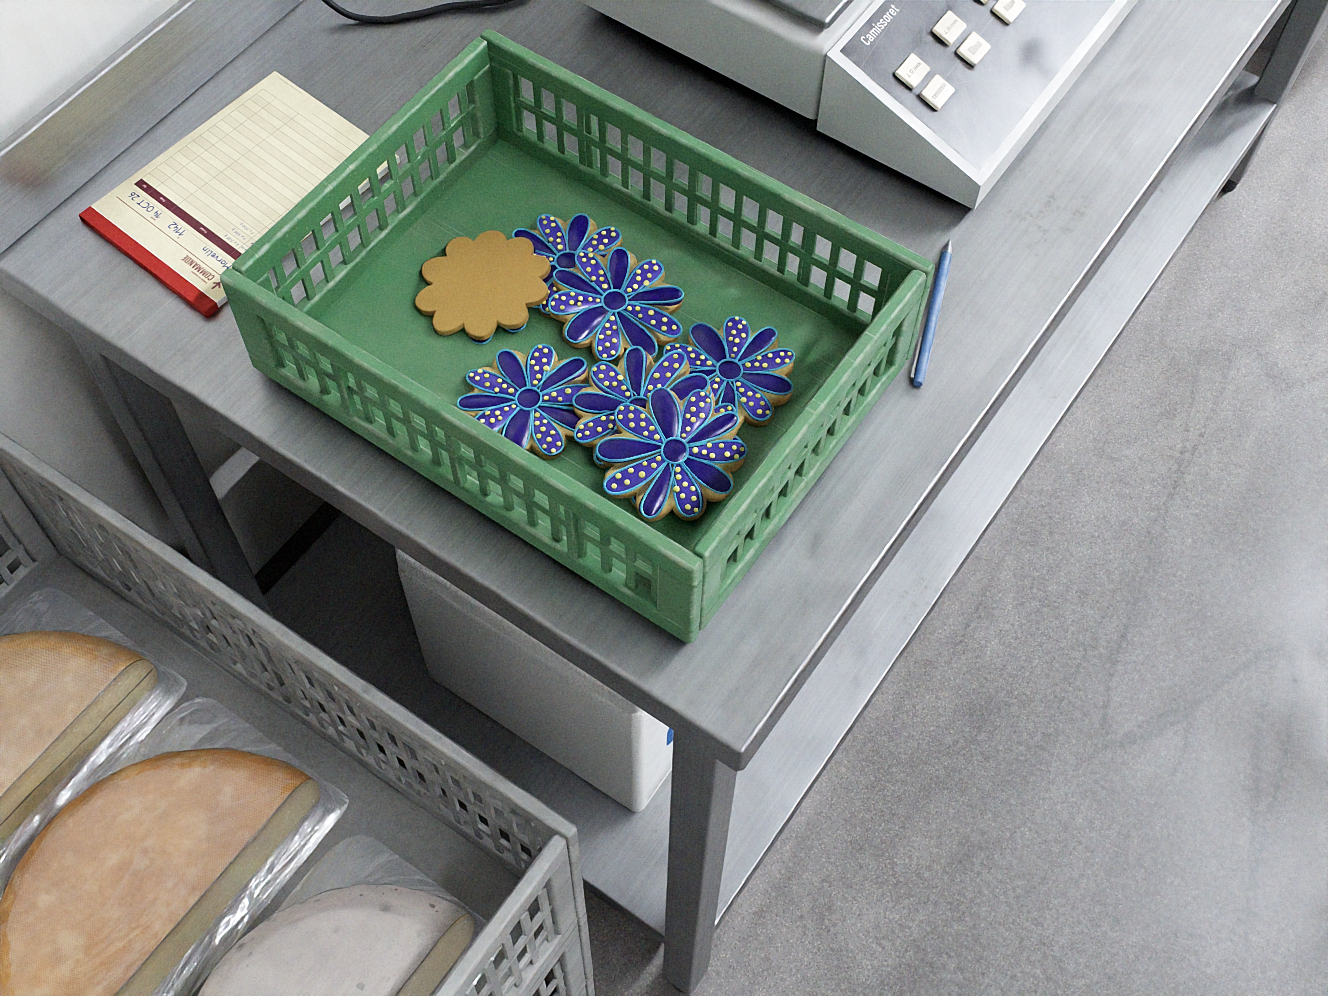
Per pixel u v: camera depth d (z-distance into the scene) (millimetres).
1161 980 1809
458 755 1107
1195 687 1998
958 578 2075
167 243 1217
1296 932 1840
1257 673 2010
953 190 1238
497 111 1243
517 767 1722
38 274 1210
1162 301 2318
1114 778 1934
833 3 1211
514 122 1243
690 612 1000
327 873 1271
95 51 1237
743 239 1237
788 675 1044
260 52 1336
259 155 1265
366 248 1188
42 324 1347
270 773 1246
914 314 1098
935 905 1850
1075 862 1879
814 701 1766
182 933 1199
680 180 1268
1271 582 2078
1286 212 2408
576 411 1116
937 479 1127
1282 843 1895
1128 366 2256
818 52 1219
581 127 1196
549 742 1684
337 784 1310
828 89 1239
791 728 1749
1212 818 1910
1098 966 1816
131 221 1228
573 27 1357
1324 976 1815
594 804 1701
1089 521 2122
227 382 1161
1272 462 2175
